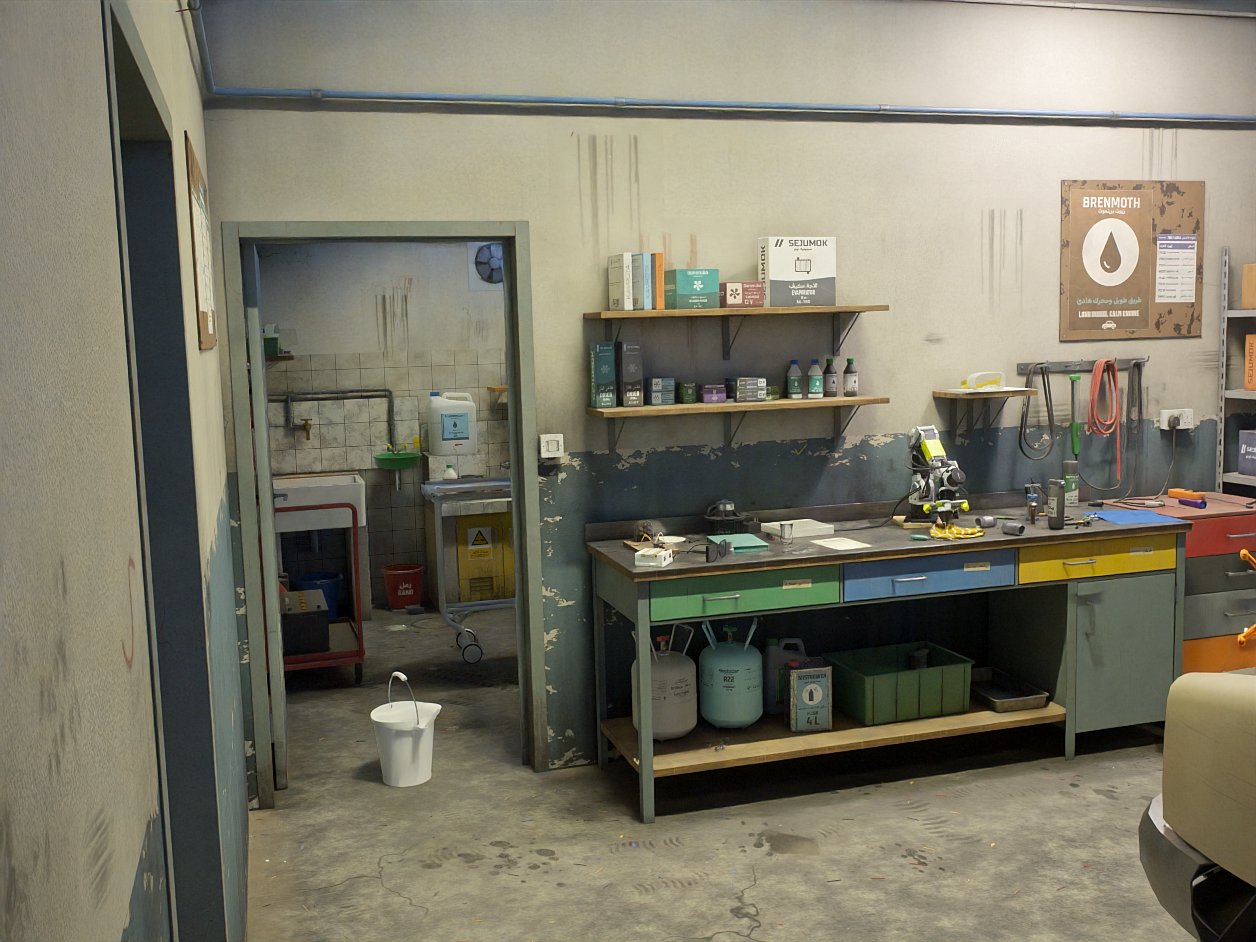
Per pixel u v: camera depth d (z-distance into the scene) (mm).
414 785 4636
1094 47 5125
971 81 4974
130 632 1168
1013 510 5143
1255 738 2225
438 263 7733
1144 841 2561
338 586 7343
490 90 4418
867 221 4903
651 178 4625
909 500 4882
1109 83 5163
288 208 4257
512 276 4584
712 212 4709
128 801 1077
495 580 7485
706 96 4655
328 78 4252
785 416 4885
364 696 5785
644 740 4184
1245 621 5029
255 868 3954
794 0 4719
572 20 4478
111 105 1259
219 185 4185
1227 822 2298
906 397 5035
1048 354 5211
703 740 4491
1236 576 4992
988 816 4201
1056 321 5206
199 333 2814
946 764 4698
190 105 3190
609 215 4593
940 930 3432
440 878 3845
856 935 3417
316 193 4279
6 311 682
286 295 7486
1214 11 5253
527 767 4792
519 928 3511
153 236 2238
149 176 2226
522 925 3528
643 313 4399
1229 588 4987
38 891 672
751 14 4674
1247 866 2254
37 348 771
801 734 4526
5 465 655
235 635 4131
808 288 4712
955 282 5046
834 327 4898
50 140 873
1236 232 5429
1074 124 5134
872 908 3570
